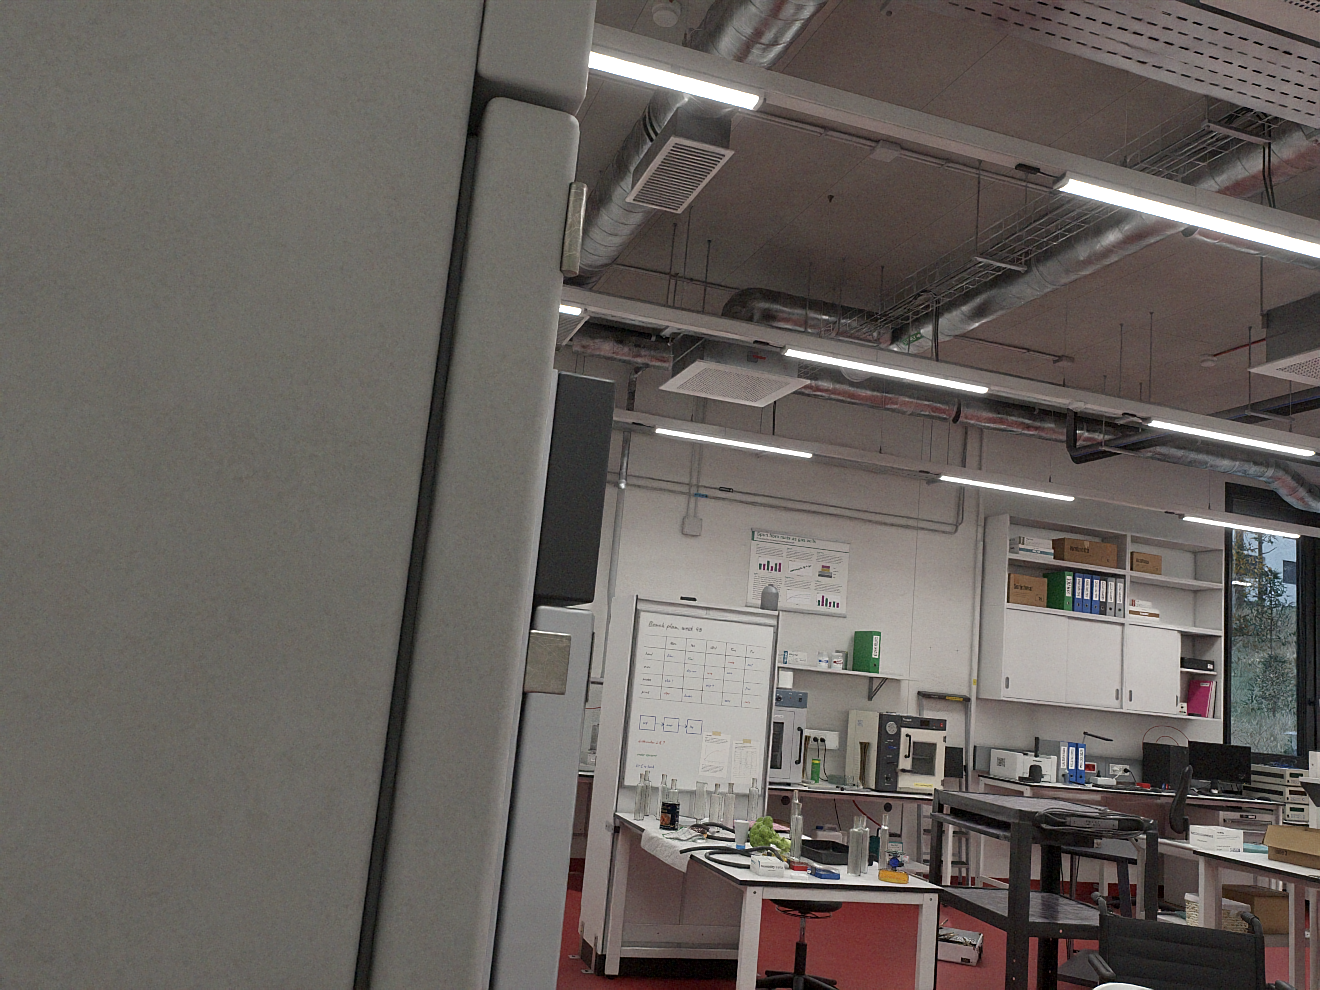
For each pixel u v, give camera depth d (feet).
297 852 1.578
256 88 1.702
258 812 1.569
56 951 1.471
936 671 28.954
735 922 17.705
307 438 1.657
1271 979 21.289
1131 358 24.017
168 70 1.665
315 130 1.722
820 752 27.648
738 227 19.172
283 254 1.682
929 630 29.049
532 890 3.949
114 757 1.522
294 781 1.589
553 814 4.007
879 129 10.302
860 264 20.280
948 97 14.452
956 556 29.595
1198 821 28.903
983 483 25.420
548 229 1.818
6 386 1.541
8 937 1.457
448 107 1.793
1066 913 13.667
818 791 24.840
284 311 1.671
